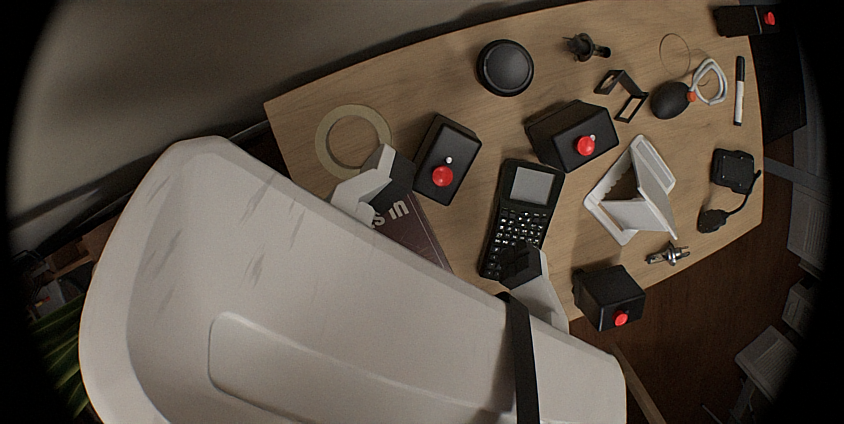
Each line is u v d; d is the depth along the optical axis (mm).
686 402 1872
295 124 496
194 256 61
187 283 57
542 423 97
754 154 505
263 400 57
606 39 458
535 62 472
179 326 51
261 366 61
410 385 76
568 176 520
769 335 1632
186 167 67
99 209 1143
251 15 177
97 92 146
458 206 532
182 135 527
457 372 86
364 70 476
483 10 453
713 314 1614
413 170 135
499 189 508
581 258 560
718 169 490
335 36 331
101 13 82
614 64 469
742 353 1710
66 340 244
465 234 545
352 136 502
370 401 71
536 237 523
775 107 631
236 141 1317
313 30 274
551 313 141
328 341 71
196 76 243
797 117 634
